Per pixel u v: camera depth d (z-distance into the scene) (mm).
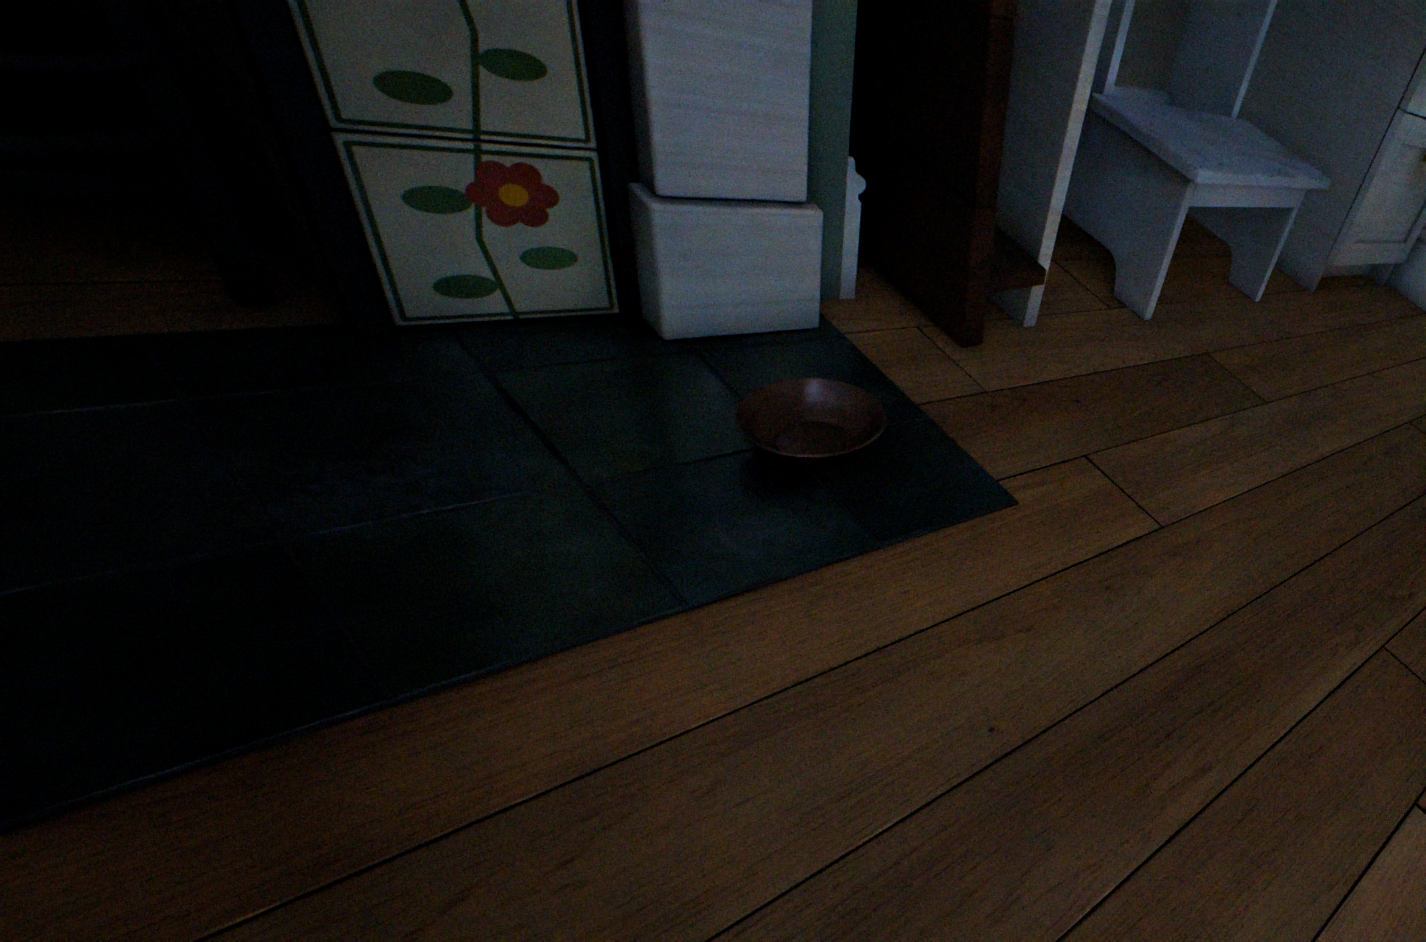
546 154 620
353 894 391
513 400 625
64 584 423
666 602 563
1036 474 853
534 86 589
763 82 671
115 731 390
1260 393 1224
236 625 442
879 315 930
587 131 630
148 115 498
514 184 618
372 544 504
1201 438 1053
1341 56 1450
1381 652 899
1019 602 715
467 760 451
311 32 495
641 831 463
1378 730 805
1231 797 667
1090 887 559
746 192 718
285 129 507
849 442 746
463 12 538
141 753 389
